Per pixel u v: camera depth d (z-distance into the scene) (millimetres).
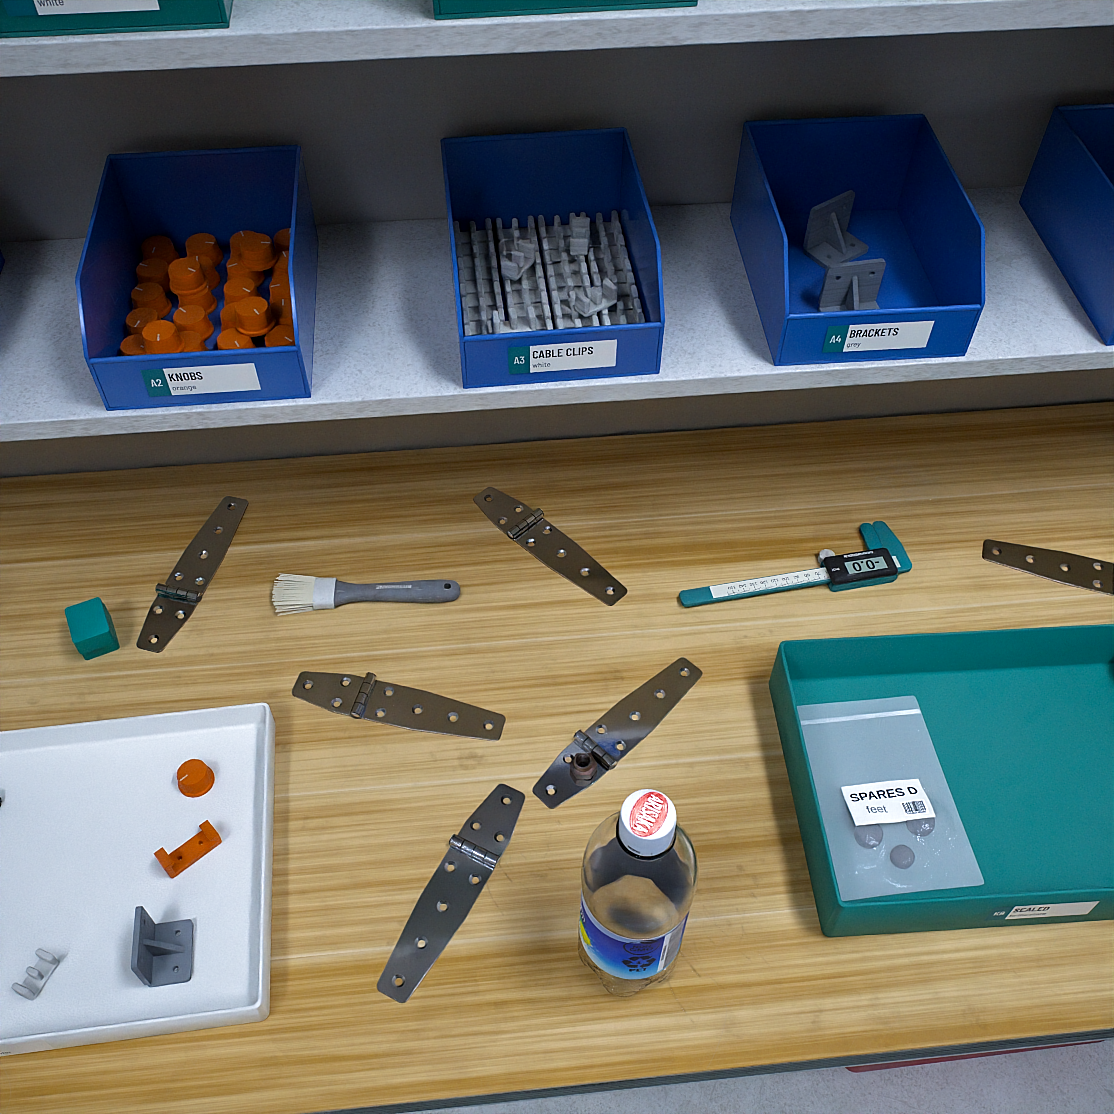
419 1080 755
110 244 808
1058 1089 1313
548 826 869
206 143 853
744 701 940
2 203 875
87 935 812
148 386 766
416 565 1028
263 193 859
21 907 825
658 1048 768
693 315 846
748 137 844
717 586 1003
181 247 889
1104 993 792
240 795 881
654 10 600
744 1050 768
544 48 605
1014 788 887
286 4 602
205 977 794
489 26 593
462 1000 788
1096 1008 786
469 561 1031
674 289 865
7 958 802
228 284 837
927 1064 1330
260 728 919
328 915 825
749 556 1036
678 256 891
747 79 856
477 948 811
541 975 799
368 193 899
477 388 796
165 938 806
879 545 1033
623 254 864
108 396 770
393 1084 754
